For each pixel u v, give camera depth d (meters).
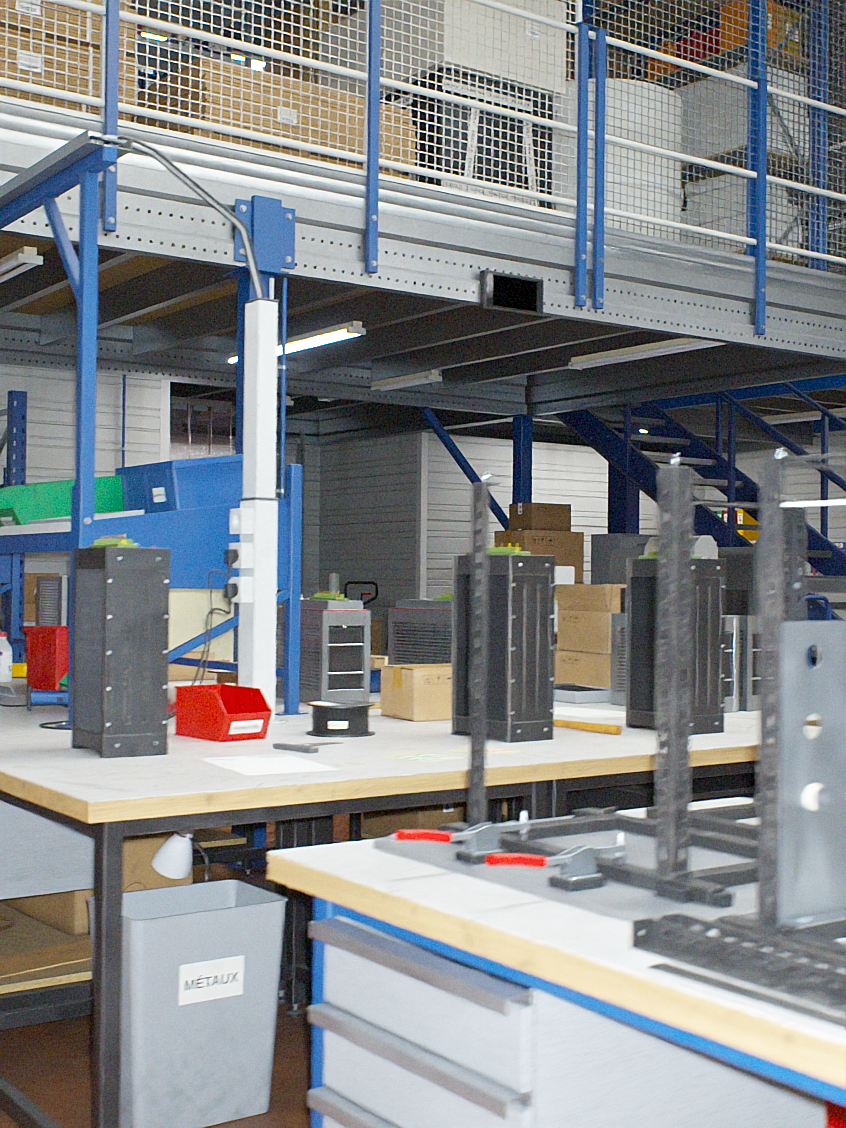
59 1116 3.309
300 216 6.401
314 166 6.505
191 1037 3.217
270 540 3.975
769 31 8.995
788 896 1.614
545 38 7.753
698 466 11.740
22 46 6.060
